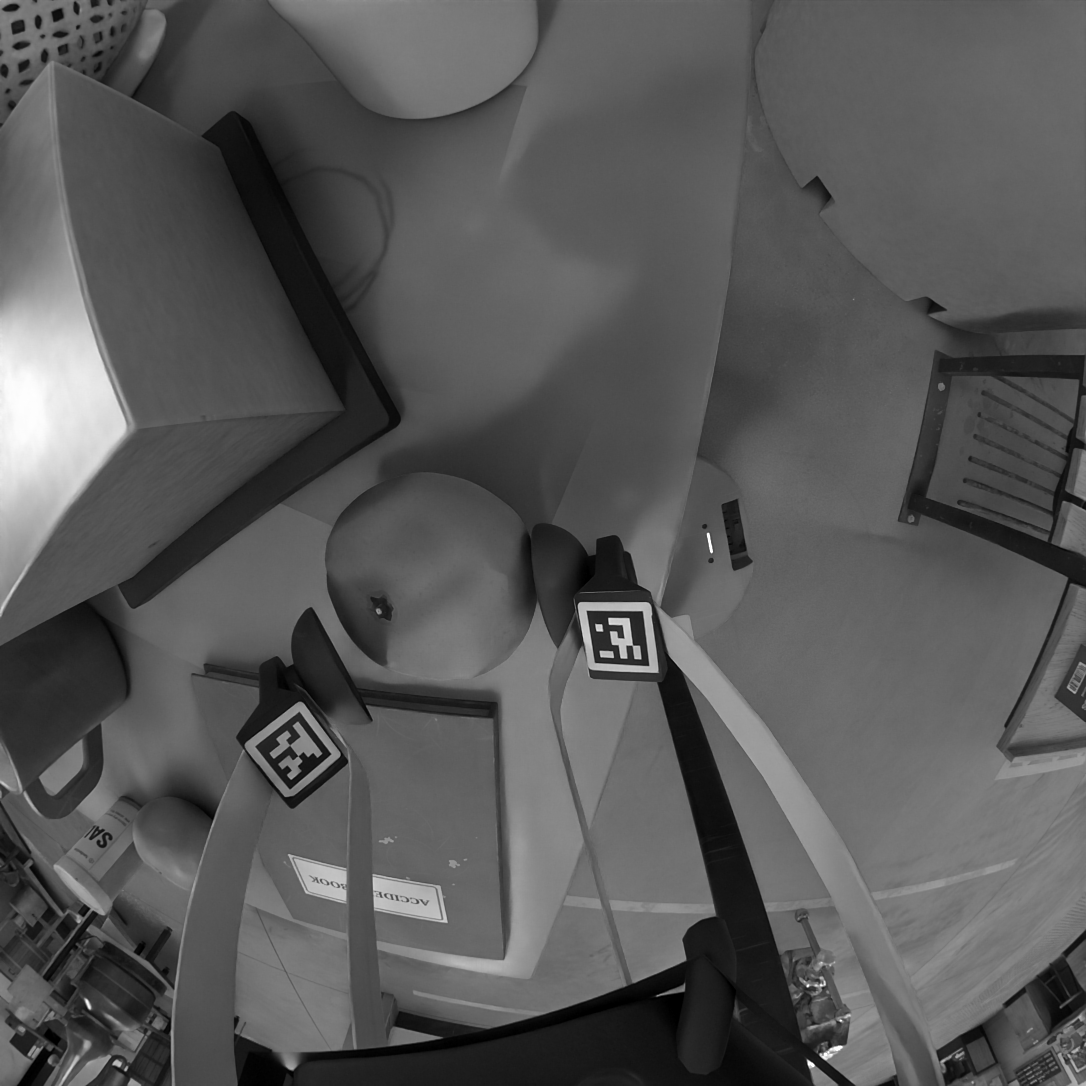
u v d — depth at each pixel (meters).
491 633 0.133
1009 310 0.539
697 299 0.146
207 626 0.196
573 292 0.148
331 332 0.144
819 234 0.736
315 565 0.182
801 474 0.869
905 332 0.768
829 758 1.049
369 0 0.066
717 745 1.052
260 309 0.123
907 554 0.893
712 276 0.143
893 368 0.792
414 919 0.230
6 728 0.120
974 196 0.380
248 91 0.128
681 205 0.137
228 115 0.121
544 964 1.395
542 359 0.155
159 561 0.174
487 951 0.235
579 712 0.191
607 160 0.134
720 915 0.293
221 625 0.195
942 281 0.599
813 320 0.786
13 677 0.134
